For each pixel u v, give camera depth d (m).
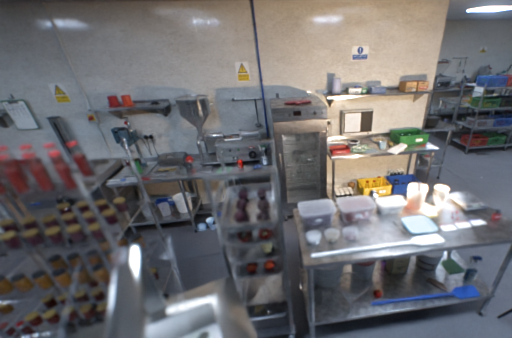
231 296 1.487
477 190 4.353
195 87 3.207
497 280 2.169
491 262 2.959
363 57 3.320
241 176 1.396
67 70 2.929
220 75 3.182
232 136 3.353
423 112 3.818
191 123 3.099
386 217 2.134
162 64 3.036
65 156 3.380
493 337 2.221
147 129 3.366
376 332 2.284
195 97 3.062
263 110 3.464
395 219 2.108
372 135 3.847
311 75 3.337
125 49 2.912
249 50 3.097
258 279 2.197
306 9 2.978
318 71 3.326
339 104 3.576
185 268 2.992
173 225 3.712
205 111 3.029
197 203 3.726
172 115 3.327
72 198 3.017
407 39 3.294
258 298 2.033
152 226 3.703
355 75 3.418
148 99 3.195
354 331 2.297
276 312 2.120
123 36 2.852
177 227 3.669
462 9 4.482
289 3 2.927
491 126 5.494
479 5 3.977
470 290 2.271
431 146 3.508
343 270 2.326
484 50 7.579
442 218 2.104
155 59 3.001
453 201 2.318
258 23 2.977
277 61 3.199
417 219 2.091
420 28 3.255
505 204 3.971
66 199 2.981
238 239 1.735
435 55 3.443
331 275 2.259
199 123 3.107
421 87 3.393
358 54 3.294
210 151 3.633
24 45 2.765
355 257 1.750
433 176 4.832
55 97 3.037
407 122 3.859
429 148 3.446
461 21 7.104
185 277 2.876
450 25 7.113
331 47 3.212
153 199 3.864
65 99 3.062
